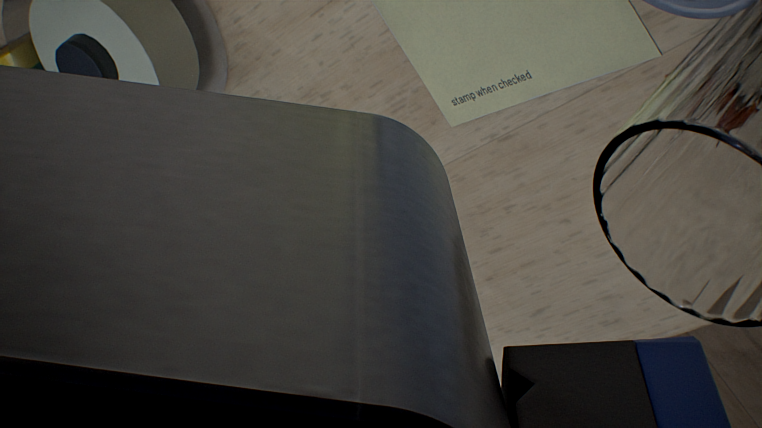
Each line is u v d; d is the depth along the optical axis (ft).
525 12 1.769
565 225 1.946
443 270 0.403
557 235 1.966
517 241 2.018
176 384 0.289
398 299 0.357
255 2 2.041
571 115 1.826
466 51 1.862
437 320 0.354
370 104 2.028
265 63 2.105
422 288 0.373
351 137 0.528
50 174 0.422
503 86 1.860
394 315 0.345
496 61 1.843
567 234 1.954
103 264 0.350
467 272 0.437
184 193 0.423
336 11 1.958
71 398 0.310
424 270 0.390
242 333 0.318
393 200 0.450
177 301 0.332
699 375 0.368
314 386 0.295
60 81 0.553
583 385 0.366
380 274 0.374
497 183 1.974
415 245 0.410
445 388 0.311
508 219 2.003
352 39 1.972
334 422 0.318
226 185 0.438
